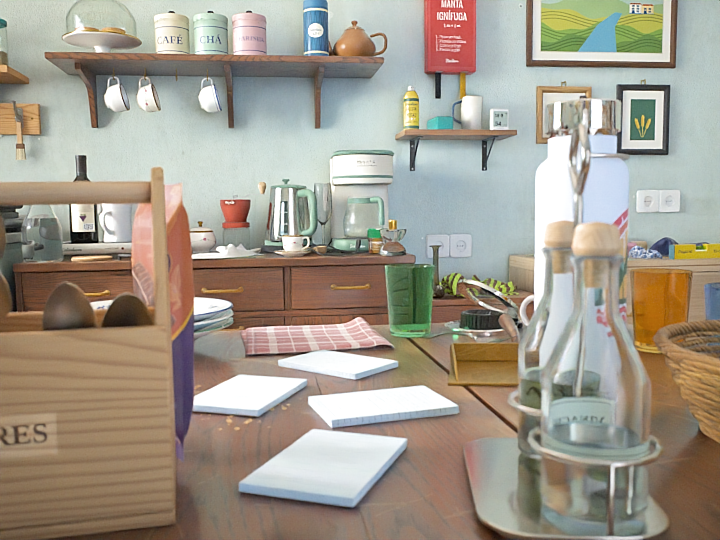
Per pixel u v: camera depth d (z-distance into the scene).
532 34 2.471
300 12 2.372
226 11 2.340
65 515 0.387
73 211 2.096
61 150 2.310
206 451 0.526
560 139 0.564
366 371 0.756
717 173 2.617
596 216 0.548
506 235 2.532
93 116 2.285
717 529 0.387
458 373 0.751
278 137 2.398
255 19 2.167
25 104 2.267
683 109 2.579
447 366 0.800
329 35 2.391
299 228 2.212
